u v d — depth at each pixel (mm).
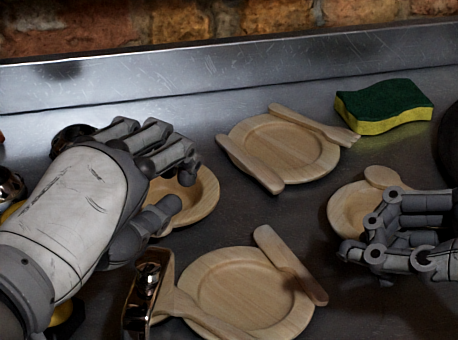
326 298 776
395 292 811
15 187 909
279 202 909
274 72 1083
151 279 652
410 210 633
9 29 1007
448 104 1078
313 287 786
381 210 631
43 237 509
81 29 1035
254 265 822
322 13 1115
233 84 1077
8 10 992
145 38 1071
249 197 913
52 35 1027
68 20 1021
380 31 1087
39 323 488
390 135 1018
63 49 1043
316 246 857
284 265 808
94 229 515
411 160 980
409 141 1010
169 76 1043
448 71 1143
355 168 963
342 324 776
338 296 803
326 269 831
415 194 629
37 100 1014
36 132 990
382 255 608
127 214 529
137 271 649
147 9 1043
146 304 640
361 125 1004
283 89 1088
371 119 999
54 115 1019
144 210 609
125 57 1009
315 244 859
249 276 813
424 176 957
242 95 1073
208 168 950
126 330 637
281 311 779
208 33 1083
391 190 638
